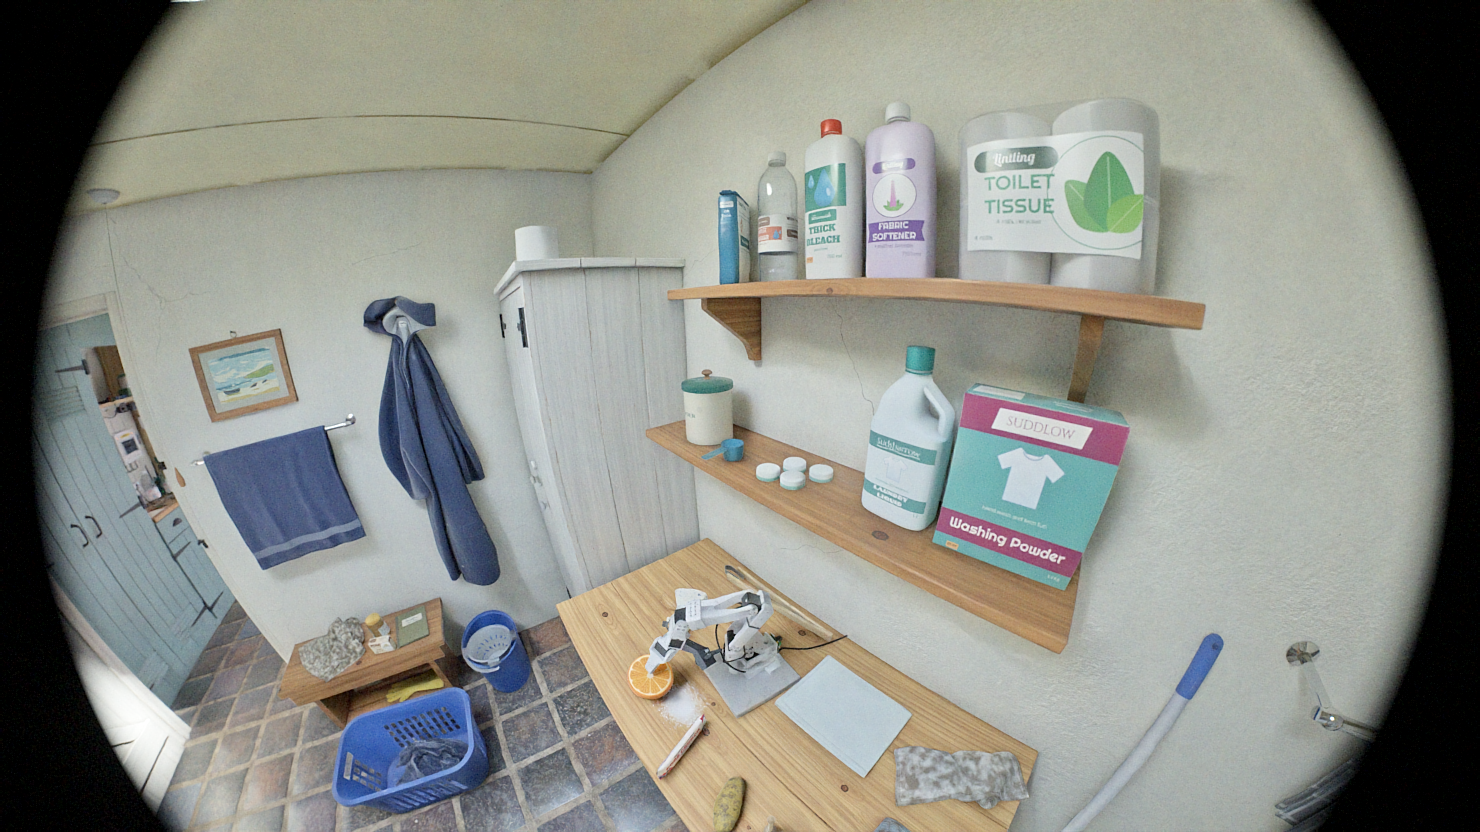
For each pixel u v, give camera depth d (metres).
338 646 0.869
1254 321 0.188
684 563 1.092
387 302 0.945
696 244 0.904
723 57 0.645
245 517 0.677
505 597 1.553
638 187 1.071
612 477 0.991
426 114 0.628
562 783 0.931
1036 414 0.329
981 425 0.379
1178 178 0.210
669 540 1.183
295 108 0.383
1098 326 0.244
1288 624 0.162
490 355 1.315
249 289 0.631
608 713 1.256
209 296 0.534
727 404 0.808
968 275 0.348
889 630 0.696
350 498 0.977
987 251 0.317
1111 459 0.276
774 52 0.551
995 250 0.309
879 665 0.708
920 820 0.377
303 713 0.828
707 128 0.759
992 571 0.385
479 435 1.353
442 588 1.326
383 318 0.969
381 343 1.010
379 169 0.813
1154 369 0.287
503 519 1.492
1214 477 0.243
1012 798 0.368
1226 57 0.120
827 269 0.505
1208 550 0.250
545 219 1.308
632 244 1.180
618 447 0.983
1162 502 0.296
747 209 0.690
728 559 1.111
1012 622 0.311
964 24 0.308
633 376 0.962
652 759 0.515
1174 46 0.153
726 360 0.921
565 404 0.855
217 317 0.569
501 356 1.347
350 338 0.926
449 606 1.357
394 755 0.830
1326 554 0.136
